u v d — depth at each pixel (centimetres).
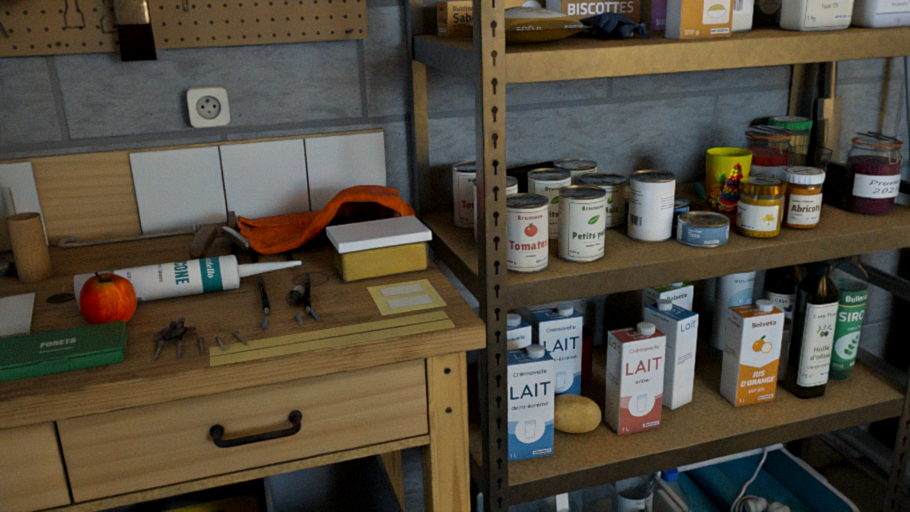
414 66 146.0
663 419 148.7
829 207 151.9
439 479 110.3
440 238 140.6
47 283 118.7
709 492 185.5
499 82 108.2
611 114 162.6
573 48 111.6
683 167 172.1
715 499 183.5
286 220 135.1
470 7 135.3
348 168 146.6
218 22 131.5
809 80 172.3
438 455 109.0
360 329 100.1
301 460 102.9
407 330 99.5
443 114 151.7
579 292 123.2
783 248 133.2
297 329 100.8
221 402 96.7
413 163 151.1
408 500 176.9
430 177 154.8
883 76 181.4
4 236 132.1
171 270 110.0
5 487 91.7
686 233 132.7
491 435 126.1
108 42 127.4
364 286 114.2
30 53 124.5
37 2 122.6
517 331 144.3
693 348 150.1
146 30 124.4
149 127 135.9
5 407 85.7
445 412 107.2
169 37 129.9
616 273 124.3
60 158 131.6
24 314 105.9
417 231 116.8
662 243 134.6
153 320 104.7
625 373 139.6
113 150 134.4
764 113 174.2
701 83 167.0
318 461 103.7
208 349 96.0
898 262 200.9
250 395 97.6
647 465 138.9
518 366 131.2
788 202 139.2
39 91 129.2
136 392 89.7
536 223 120.5
